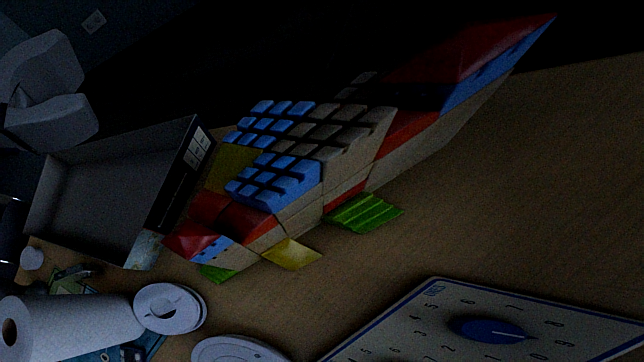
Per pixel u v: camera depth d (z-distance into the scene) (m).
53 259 0.629
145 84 1.401
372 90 0.156
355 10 0.740
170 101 1.244
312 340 0.231
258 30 0.909
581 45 0.476
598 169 0.145
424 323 0.176
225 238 0.164
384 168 0.169
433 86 0.120
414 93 0.127
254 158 0.152
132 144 0.396
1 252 0.962
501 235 0.166
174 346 0.339
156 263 0.380
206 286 0.316
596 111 0.147
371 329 0.195
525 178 0.162
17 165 2.902
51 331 0.245
